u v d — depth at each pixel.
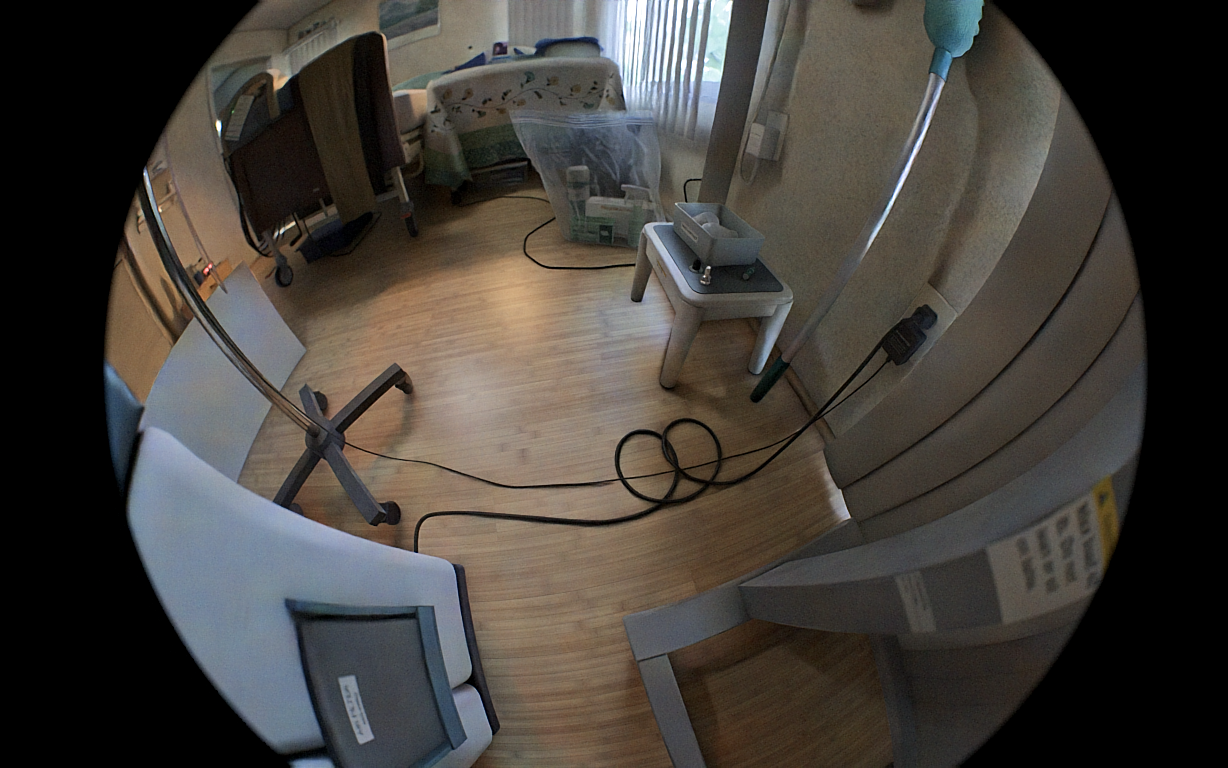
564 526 0.427
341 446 0.391
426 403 0.546
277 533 0.076
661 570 0.391
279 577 0.063
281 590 0.059
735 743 0.189
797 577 0.215
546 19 1.459
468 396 0.566
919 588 0.081
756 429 0.554
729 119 0.511
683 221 0.537
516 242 0.970
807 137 0.407
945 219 0.224
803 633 0.308
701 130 0.735
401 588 0.174
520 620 0.326
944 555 0.076
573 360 0.640
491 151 1.158
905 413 0.312
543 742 0.192
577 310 0.744
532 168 1.670
